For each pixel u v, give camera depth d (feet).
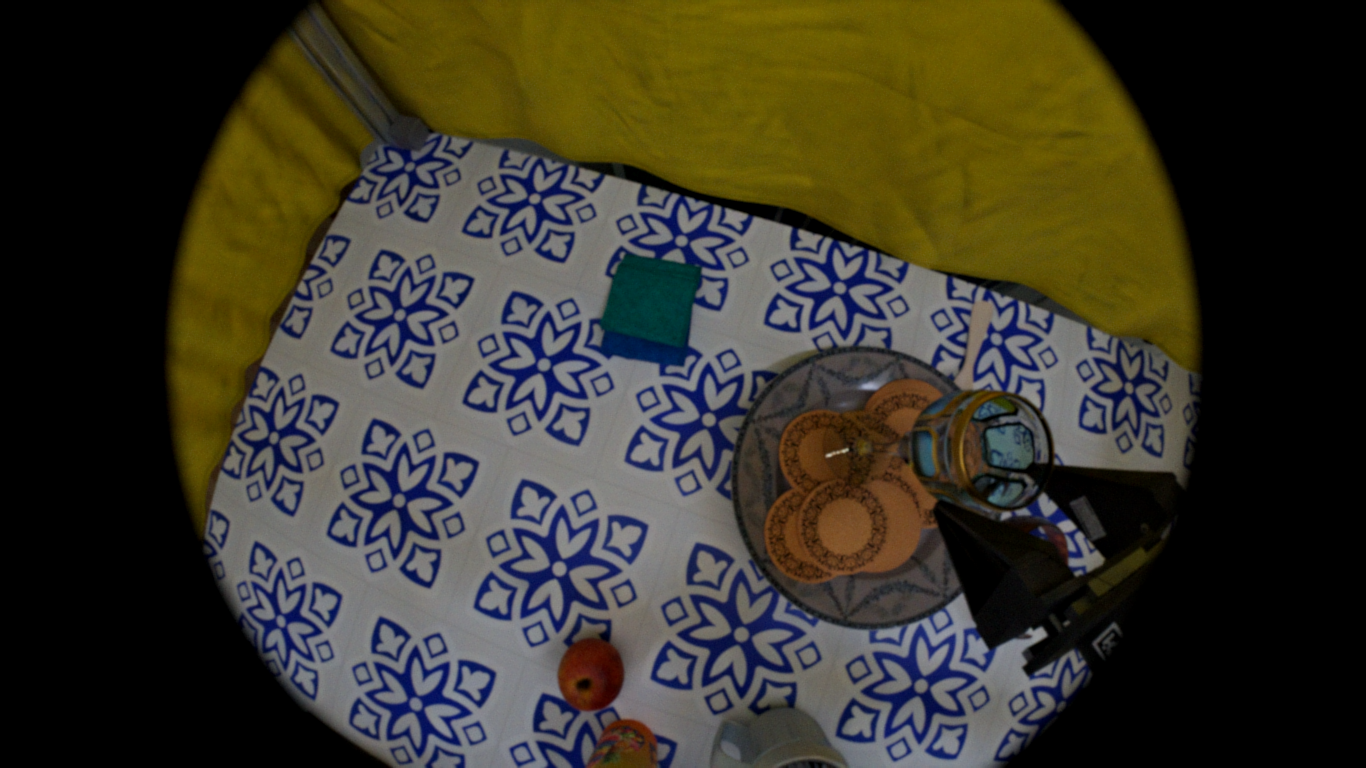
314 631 1.554
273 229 1.769
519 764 1.442
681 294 1.799
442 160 2.077
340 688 1.498
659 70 1.412
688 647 1.548
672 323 1.770
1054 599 0.552
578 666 1.349
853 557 1.493
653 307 1.788
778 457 1.632
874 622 1.457
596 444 1.733
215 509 1.671
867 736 1.451
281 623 1.557
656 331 1.754
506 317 1.868
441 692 1.507
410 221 1.996
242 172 1.527
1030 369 1.777
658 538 1.644
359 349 1.845
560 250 1.941
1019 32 0.879
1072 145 1.110
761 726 1.359
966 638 1.527
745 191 1.920
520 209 1.996
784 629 1.557
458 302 1.889
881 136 1.371
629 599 1.592
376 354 1.838
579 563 1.625
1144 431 1.696
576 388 1.788
